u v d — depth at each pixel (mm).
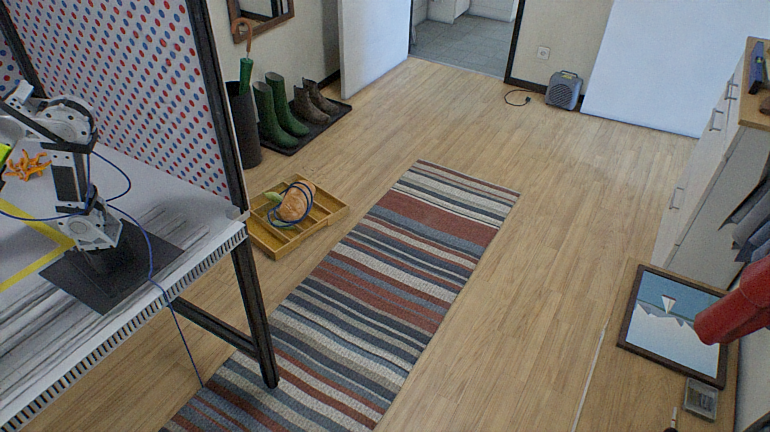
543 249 2558
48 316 1072
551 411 1900
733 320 1104
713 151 1900
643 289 1740
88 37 1322
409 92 3818
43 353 1002
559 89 3576
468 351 2093
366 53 3701
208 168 1381
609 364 1527
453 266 2447
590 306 2284
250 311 1652
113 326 1094
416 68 4137
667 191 2940
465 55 4349
